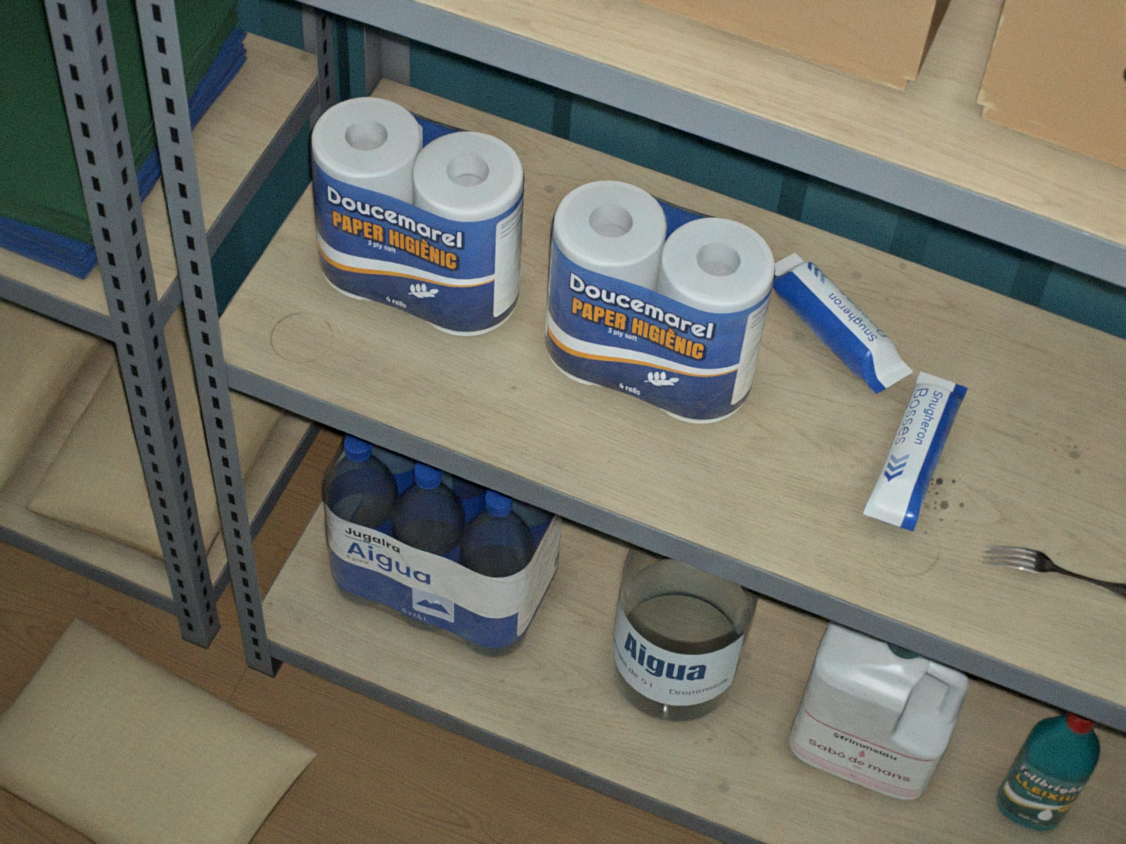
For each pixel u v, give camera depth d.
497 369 2.081
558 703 2.533
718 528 1.984
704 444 2.040
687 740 2.512
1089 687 1.900
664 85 1.498
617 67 1.507
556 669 2.560
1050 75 1.422
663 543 1.995
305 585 2.613
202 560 2.521
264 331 2.096
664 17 1.537
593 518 2.012
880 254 2.191
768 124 1.485
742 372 1.996
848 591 1.950
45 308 2.138
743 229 1.941
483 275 2.019
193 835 2.416
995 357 2.118
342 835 2.526
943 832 2.453
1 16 2.210
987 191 1.451
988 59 1.435
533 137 2.265
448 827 2.538
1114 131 1.437
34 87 2.149
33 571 2.720
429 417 2.044
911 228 2.199
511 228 1.988
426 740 2.606
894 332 2.131
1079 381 2.105
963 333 2.134
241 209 2.233
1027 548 1.972
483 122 2.274
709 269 2.017
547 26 1.525
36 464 2.699
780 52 1.521
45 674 2.531
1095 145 1.463
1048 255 1.468
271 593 2.604
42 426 2.696
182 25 2.208
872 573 1.962
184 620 2.619
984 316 2.149
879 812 2.466
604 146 2.278
